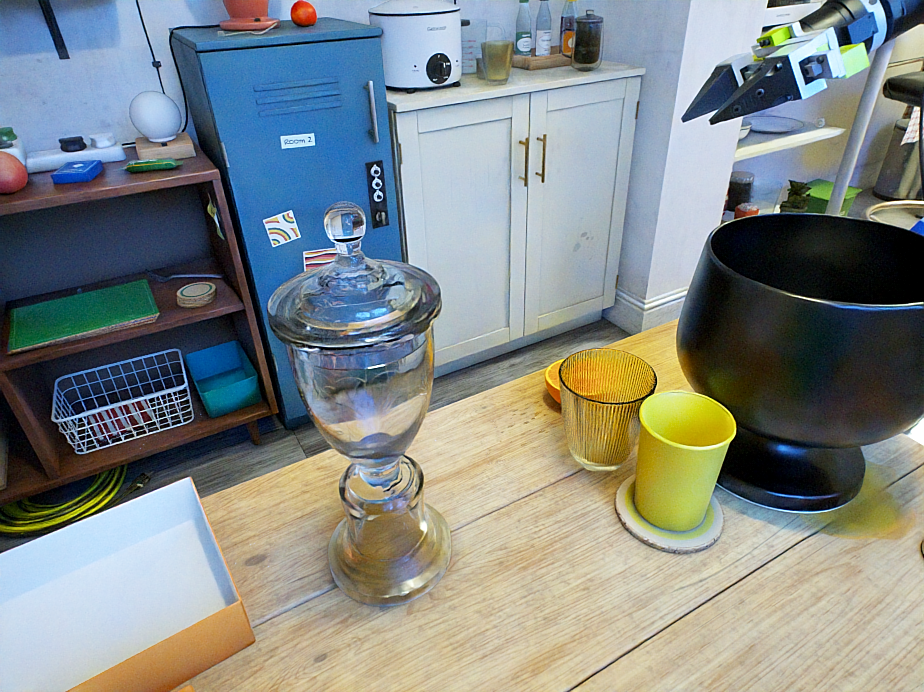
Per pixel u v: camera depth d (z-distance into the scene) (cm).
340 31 131.8
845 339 42.3
